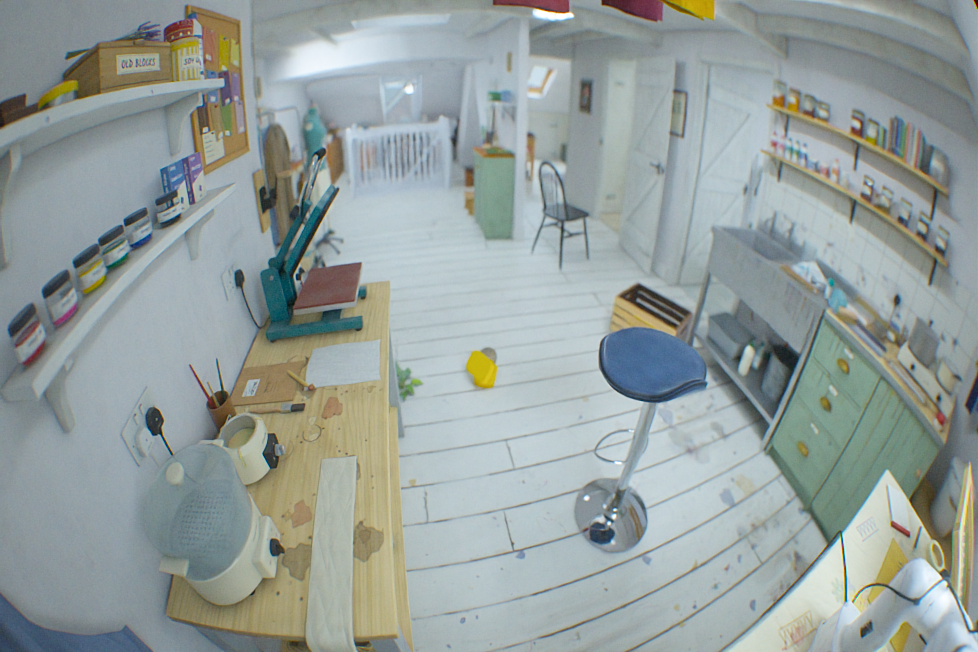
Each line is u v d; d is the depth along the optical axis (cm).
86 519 32.4
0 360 16.2
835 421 119.6
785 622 38.6
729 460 174.7
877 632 17.9
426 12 244.4
